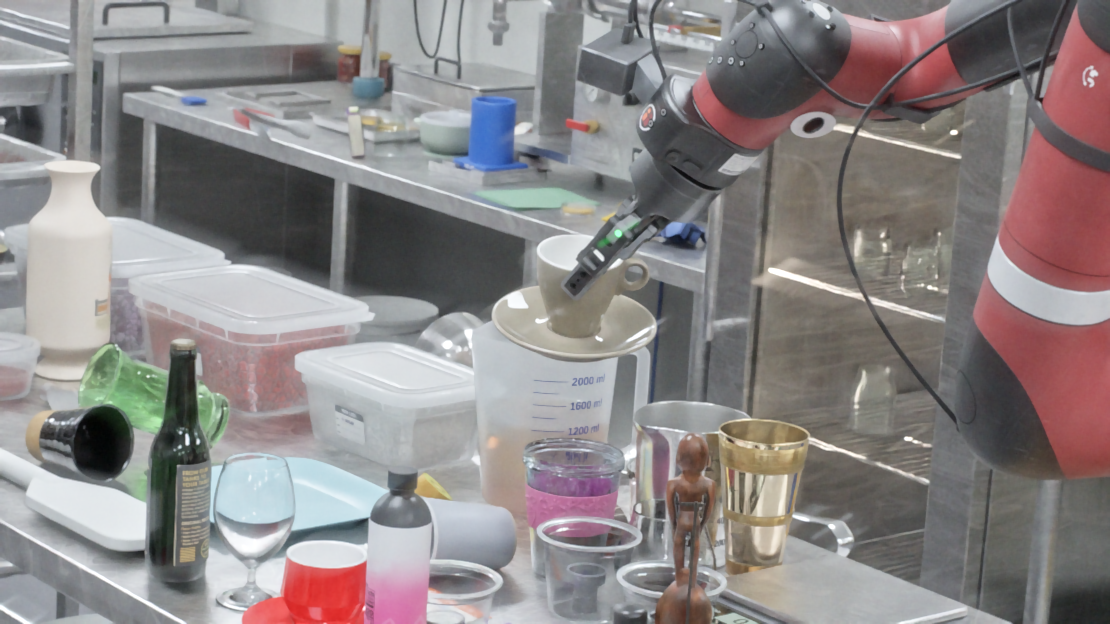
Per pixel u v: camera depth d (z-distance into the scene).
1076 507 4.427
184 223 6.325
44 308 3.365
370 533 2.392
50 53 3.898
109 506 2.866
